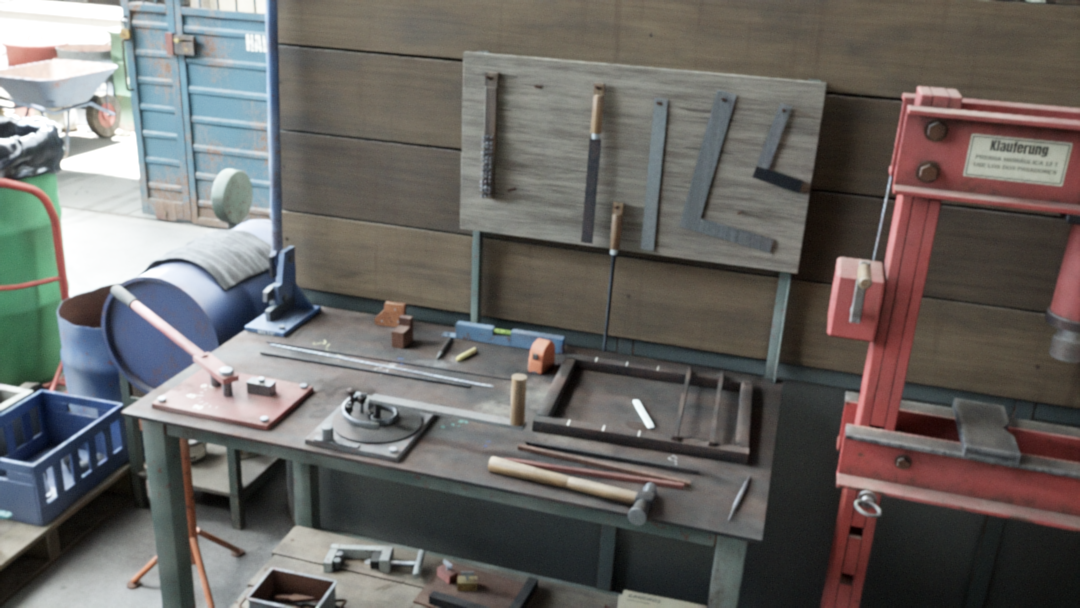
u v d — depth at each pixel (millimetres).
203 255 2886
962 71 1921
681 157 2074
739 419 1983
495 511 2625
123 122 8156
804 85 1956
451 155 2282
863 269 1635
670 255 2155
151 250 5411
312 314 2439
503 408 2033
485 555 2684
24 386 3505
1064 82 1878
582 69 2070
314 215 2440
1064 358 1701
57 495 2835
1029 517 1746
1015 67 1892
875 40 1945
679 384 2180
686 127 2050
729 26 2013
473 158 2207
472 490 1805
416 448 1864
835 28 1959
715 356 2286
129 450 3040
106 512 3052
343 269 2469
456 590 2454
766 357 2234
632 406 2069
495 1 2131
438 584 2473
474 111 2169
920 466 1808
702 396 2130
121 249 5403
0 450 3050
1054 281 2005
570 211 2185
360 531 2780
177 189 5800
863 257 2096
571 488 1740
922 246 1685
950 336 2101
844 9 1942
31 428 3108
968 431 1778
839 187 2061
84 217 5911
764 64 2020
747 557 2457
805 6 1960
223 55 5426
